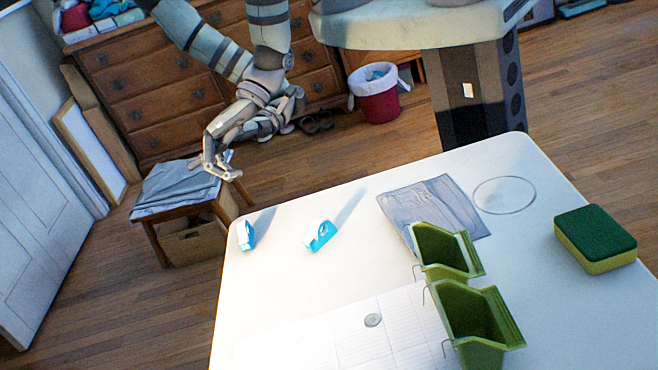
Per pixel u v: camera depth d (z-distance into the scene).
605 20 2.862
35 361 2.005
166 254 2.330
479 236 0.761
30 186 2.379
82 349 1.975
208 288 2.037
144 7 1.057
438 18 0.997
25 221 2.275
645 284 0.613
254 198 2.487
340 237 0.865
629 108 2.132
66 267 2.450
